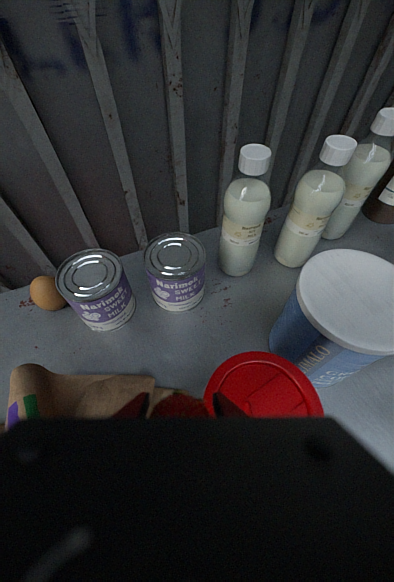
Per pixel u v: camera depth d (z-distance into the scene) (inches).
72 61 13.06
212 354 12.47
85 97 14.31
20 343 12.83
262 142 21.12
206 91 16.49
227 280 14.95
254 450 2.46
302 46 15.94
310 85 19.02
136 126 16.43
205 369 12.07
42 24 11.83
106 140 16.37
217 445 2.52
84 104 14.53
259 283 14.82
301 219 12.57
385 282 8.74
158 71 14.71
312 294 8.49
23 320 13.56
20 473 2.11
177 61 13.96
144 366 12.16
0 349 12.66
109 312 11.83
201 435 2.68
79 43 12.69
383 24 17.91
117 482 2.03
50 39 12.25
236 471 2.18
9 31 11.60
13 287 22.17
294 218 12.88
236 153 20.95
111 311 11.86
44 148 14.59
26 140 14.76
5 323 13.46
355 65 19.30
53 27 12.01
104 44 13.05
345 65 18.00
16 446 2.44
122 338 12.96
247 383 7.25
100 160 17.16
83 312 11.47
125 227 22.30
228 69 15.63
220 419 3.00
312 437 2.57
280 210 18.42
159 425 2.84
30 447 2.32
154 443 2.52
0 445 2.45
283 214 18.18
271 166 22.29
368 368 12.04
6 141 14.46
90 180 17.93
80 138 15.72
